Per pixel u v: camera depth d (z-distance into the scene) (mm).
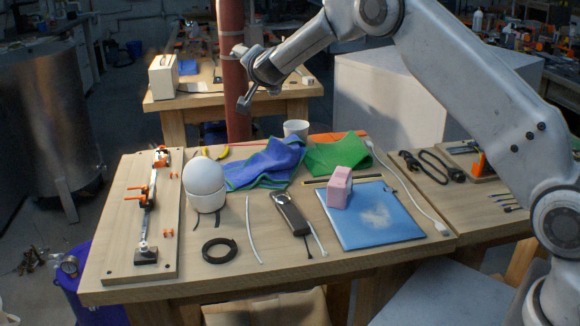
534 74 1807
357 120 1800
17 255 1963
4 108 1895
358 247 707
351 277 800
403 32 408
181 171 939
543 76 2283
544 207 333
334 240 732
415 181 908
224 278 656
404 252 711
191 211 824
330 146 1055
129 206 811
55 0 4699
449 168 921
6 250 1996
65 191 2125
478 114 374
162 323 750
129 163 1020
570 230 315
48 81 1895
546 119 322
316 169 960
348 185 821
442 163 960
